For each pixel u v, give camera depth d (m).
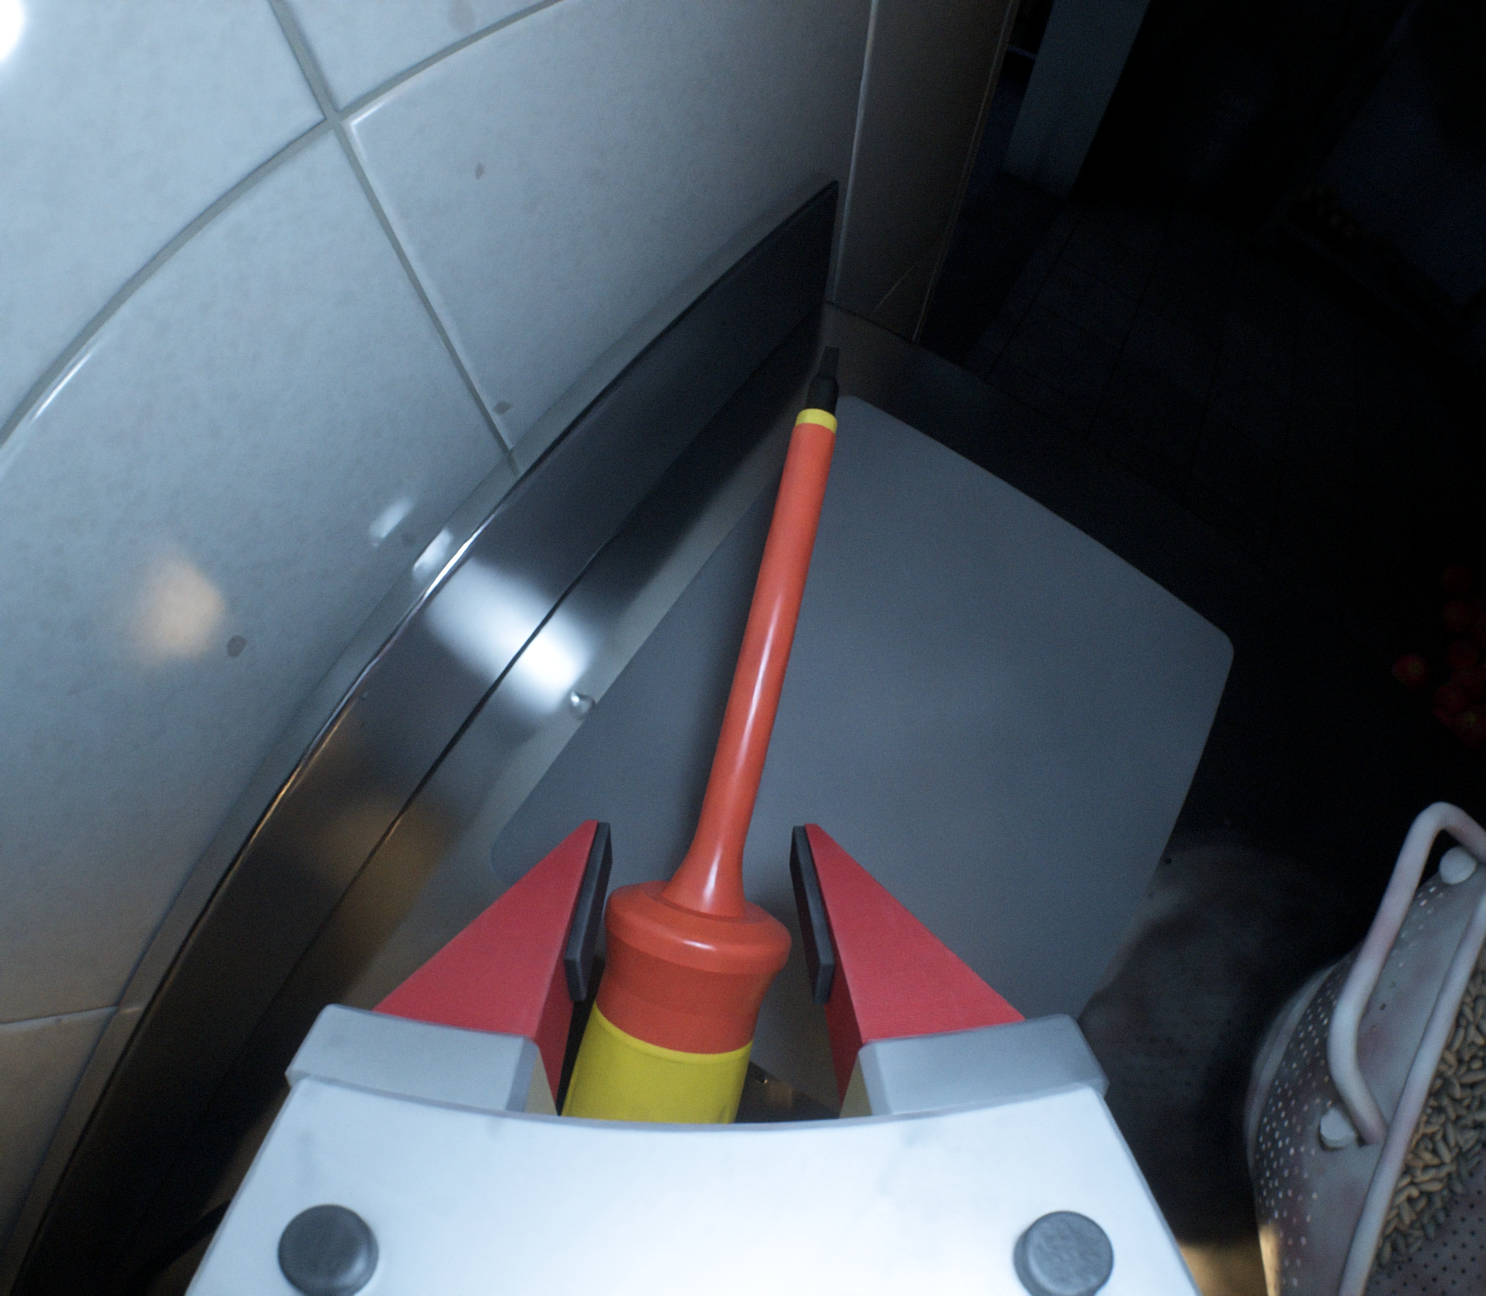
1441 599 0.815
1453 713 0.689
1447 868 0.093
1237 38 0.770
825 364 0.117
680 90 0.123
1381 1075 0.076
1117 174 1.225
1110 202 1.174
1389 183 0.913
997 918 0.165
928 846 0.173
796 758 0.183
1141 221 1.152
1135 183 1.215
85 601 0.074
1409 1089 0.064
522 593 0.178
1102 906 0.164
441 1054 0.051
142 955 0.115
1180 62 0.894
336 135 0.071
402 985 0.061
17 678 0.066
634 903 0.092
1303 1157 0.085
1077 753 0.180
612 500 0.194
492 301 0.123
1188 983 0.154
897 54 0.189
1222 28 0.785
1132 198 1.188
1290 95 0.939
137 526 0.078
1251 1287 0.108
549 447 0.152
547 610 0.198
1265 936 0.156
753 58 0.134
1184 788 0.174
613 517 0.202
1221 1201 0.124
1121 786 0.176
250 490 0.096
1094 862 0.168
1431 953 0.083
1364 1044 0.086
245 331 0.078
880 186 0.260
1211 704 0.183
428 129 0.083
